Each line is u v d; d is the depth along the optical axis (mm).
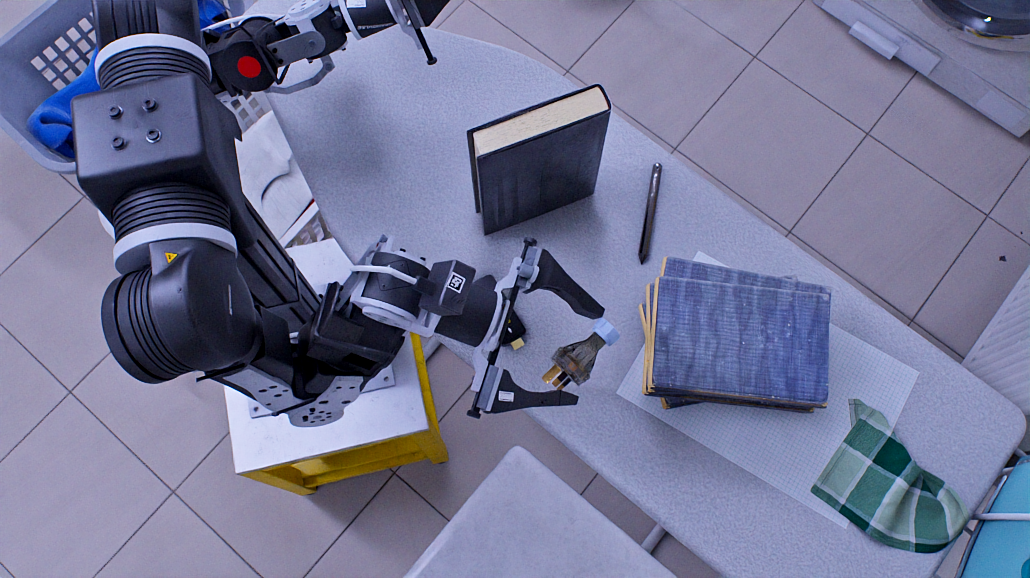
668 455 1011
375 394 1444
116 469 1873
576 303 846
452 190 1117
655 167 1113
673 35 2206
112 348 723
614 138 1139
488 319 796
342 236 1098
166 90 755
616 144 1137
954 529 967
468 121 1148
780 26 2215
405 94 1161
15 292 1999
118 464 1877
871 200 2063
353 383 879
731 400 989
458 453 1882
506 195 1004
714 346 965
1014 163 2092
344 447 1417
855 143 2110
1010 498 976
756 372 956
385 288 774
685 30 2211
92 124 745
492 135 904
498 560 1004
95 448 1888
